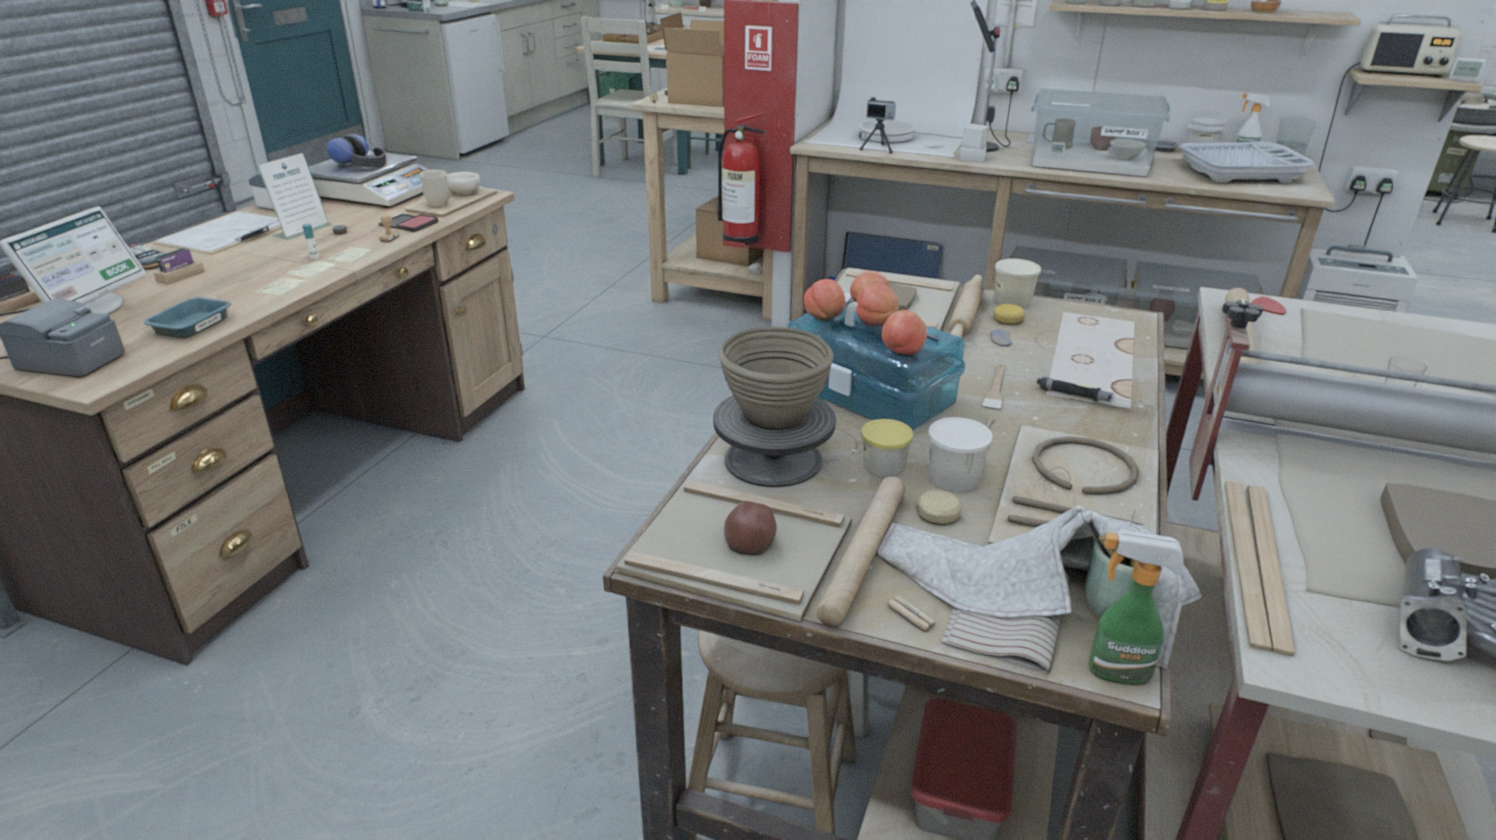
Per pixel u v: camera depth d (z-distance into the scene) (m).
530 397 3.579
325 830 1.968
